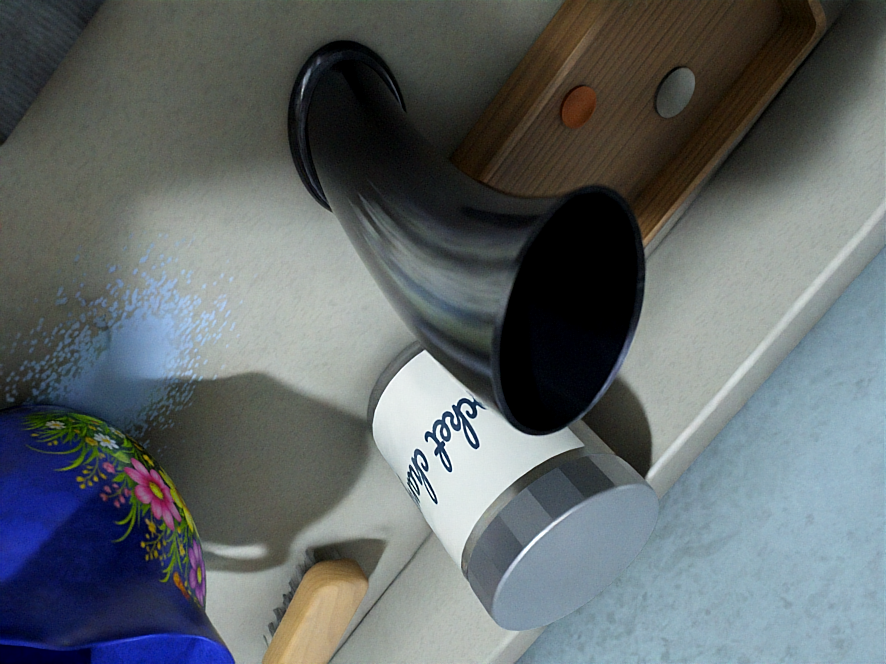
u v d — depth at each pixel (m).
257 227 0.279
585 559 0.308
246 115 0.251
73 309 0.261
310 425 0.357
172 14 0.222
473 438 0.309
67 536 0.209
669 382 0.385
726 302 0.375
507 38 0.285
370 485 0.410
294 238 0.290
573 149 0.332
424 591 0.460
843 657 0.328
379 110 0.242
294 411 0.346
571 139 0.328
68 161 0.231
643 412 0.390
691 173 0.359
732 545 0.373
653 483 0.384
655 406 0.387
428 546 0.467
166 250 0.265
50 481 0.220
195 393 0.310
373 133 0.236
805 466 0.359
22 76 0.206
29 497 0.214
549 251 0.216
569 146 0.330
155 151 0.243
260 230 0.280
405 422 0.336
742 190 0.385
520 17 0.283
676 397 0.380
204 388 0.311
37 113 0.219
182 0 0.221
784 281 0.358
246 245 0.281
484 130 0.294
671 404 0.381
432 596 0.455
